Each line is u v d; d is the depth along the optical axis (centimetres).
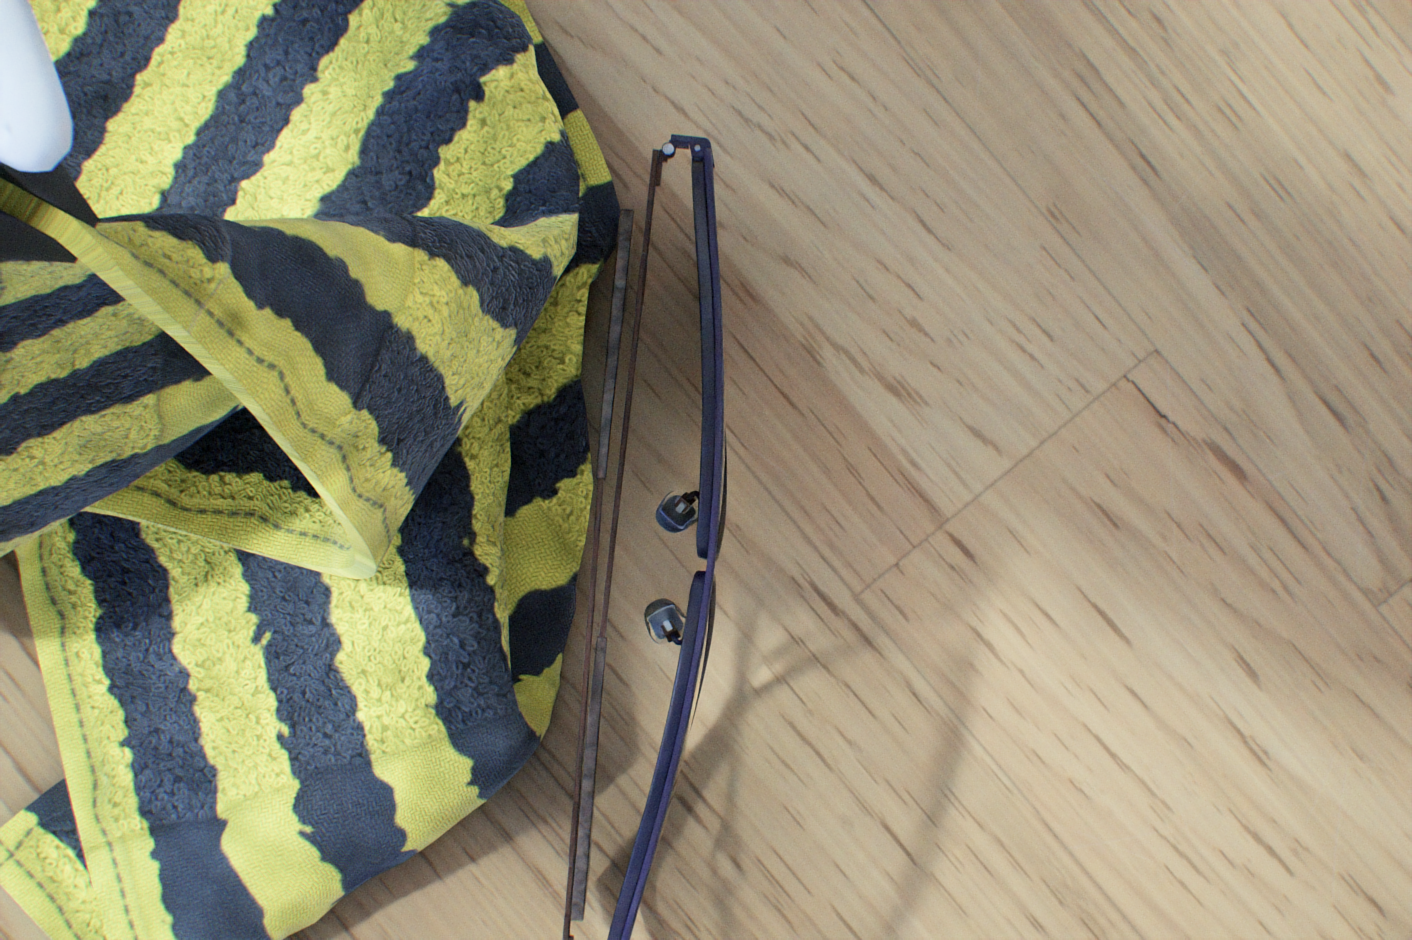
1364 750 68.9
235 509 66.8
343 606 66.7
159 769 67.6
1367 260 69.4
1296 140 69.5
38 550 68.2
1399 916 68.7
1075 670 68.9
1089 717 68.9
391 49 67.2
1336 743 68.9
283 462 66.9
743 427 69.1
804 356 69.2
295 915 67.4
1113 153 69.5
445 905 68.6
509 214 66.0
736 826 68.7
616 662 68.9
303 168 67.2
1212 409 69.2
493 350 63.2
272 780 66.9
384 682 66.3
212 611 67.4
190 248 56.6
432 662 66.1
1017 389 69.2
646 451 69.1
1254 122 69.5
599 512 65.7
